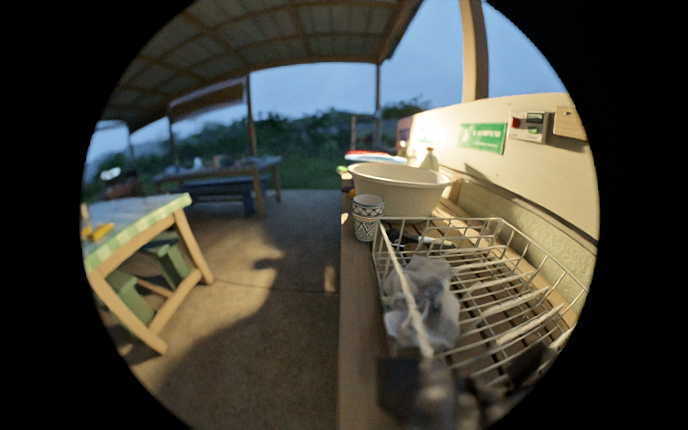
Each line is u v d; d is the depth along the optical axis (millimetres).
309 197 2882
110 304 278
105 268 301
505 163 364
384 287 256
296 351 714
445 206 653
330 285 1158
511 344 128
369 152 1462
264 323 849
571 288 148
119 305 325
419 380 80
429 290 219
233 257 1386
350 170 512
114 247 337
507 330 149
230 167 1768
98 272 256
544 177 234
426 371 82
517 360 58
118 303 323
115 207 657
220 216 2180
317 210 2373
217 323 787
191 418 258
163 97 2198
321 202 2661
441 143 727
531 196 281
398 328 184
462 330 186
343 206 625
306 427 373
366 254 370
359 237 411
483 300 227
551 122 180
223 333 737
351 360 169
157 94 1794
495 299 226
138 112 2205
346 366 162
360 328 212
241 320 842
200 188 2093
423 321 183
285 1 928
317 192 3140
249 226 1928
